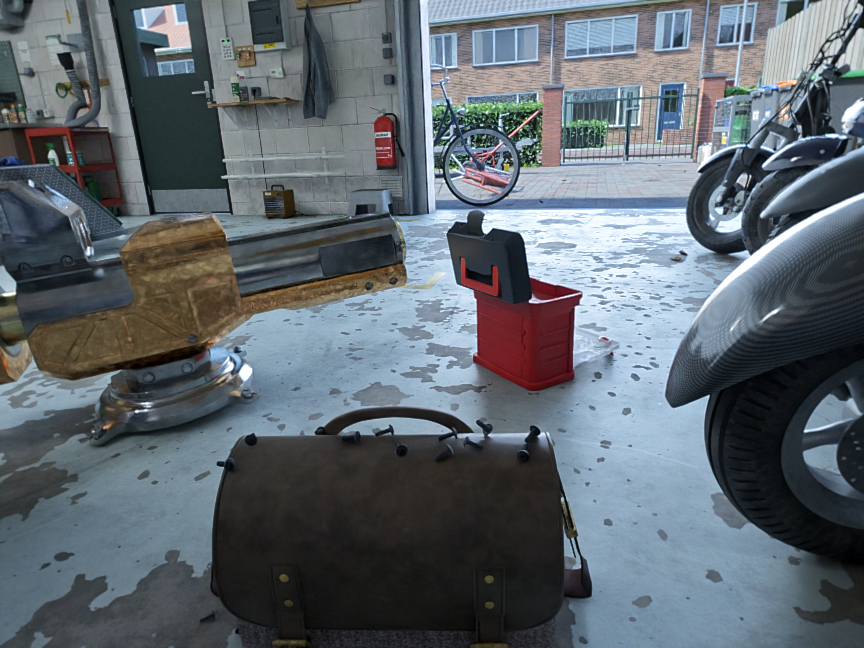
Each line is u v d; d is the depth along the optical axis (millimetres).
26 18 5175
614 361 1510
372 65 4408
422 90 4344
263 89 4729
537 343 1332
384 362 1574
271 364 1597
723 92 9279
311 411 1305
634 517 899
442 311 2014
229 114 4889
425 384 1421
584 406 1270
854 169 1320
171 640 712
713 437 747
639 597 745
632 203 4732
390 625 598
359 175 4727
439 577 562
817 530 747
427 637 612
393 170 4624
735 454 725
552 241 3223
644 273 2415
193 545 881
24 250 1118
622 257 2738
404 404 1319
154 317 1236
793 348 609
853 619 698
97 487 1046
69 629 736
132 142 5262
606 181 6897
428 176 4577
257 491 588
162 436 1222
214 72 4808
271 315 2059
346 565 566
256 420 1274
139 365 1279
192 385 1272
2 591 805
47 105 5408
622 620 711
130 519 951
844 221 629
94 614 758
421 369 1515
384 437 637
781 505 739
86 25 4887
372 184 4713
